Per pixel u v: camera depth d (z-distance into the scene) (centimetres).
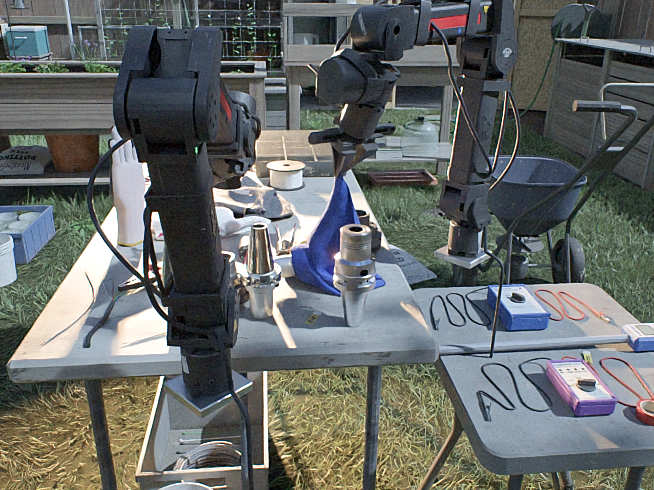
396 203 378.4
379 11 84.2
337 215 101.8
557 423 101.6
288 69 367.8
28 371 83.5
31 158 369.5
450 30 92.8
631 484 116.5
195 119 55.5
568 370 110.5
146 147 56.6
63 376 84.3
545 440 97.7
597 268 290.7
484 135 105.9
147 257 61.6
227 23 772.6
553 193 205.7
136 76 60.0
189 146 56.3
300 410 190.5
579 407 102.2
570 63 512.5
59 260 292.8
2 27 777.1
